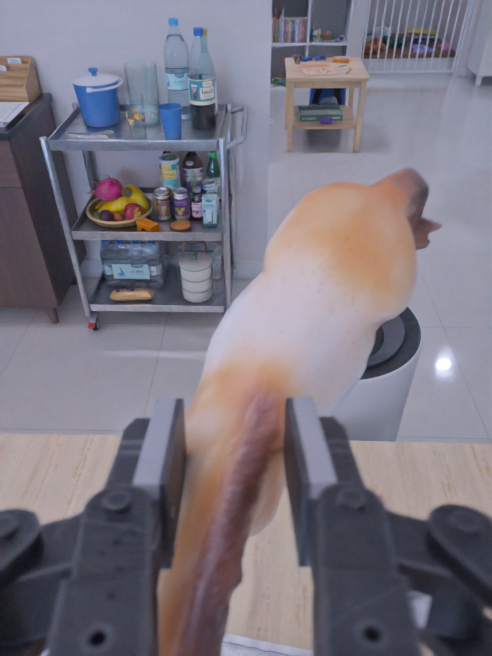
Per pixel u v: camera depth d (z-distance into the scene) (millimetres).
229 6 1839
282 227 169
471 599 88
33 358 2127
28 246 1983
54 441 664
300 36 4773
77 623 67
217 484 127
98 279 2349
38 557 89
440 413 1874
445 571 87
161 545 106
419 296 2421
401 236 170
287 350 154
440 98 4736
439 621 91
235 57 1940
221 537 116
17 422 1868
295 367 153
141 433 125
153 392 1971
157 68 1974
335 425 129
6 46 1948
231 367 157
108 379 2028
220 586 111
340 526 90
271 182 3413
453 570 85
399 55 5283
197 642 104
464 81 5138
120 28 1895
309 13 4628
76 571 81
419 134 4047
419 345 711
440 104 4604
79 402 1937
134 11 1860
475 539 87
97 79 1831
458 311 2330
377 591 72
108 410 1905
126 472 111
